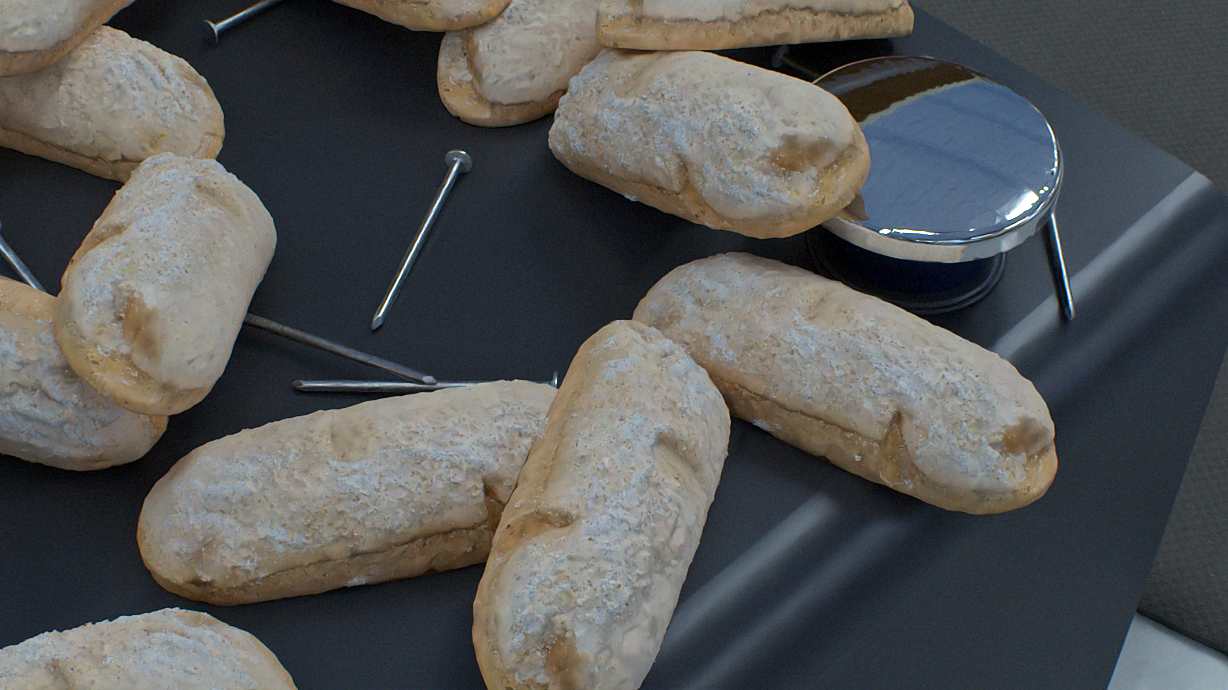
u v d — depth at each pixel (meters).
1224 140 1.206
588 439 0.456
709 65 0.524
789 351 0.497
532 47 0.577
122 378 0.453
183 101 0.569
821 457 0.506
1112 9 1.290
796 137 0.498
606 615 0.434
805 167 0.502
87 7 0.556
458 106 0.585
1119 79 1.241
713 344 0.506
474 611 0.441
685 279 0.524
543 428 0.470
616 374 0.471
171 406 0.459
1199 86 1.241
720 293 0.511
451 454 0.468
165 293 0.458
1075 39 1.267
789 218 0.503
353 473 0.464
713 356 0.507
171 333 0.454
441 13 0.574
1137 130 1.209
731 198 0.506
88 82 0.560
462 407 0.481
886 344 0.494
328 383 0.514
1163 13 1.290
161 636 0.428
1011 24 1.274
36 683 0.416
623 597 0.436
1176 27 1.280
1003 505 0.492
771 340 0.499
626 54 0.547
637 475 0.449
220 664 0.431
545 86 0.580
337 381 0.514
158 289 0.457
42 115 0.561
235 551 0.461
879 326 0.497
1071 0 1.294
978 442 0.485
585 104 0.545
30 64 0.543
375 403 0.483
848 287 0.516
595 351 0.480
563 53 0.582
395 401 0.481
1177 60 1.257
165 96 0.565
